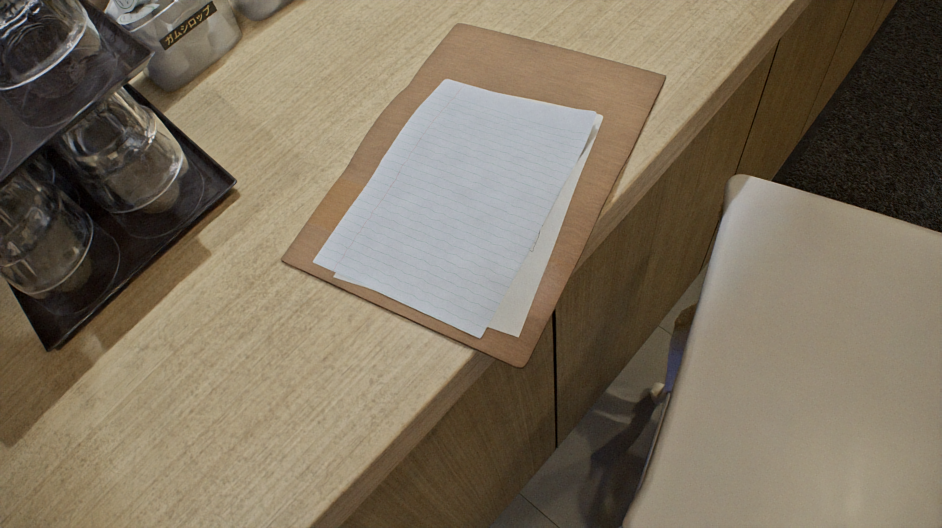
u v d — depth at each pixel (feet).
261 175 1.786
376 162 1.716
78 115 1.271
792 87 3.159
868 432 1.619
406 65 1.936
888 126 4.858
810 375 1.728
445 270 1.515
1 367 1.579
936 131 4.771
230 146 1.866
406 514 2.101
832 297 1.837
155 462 1.387
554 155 1.628
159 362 1.520
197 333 1.548
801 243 1.944
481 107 1.761
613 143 1.652
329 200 1.680
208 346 1.525
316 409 1.405
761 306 1.858
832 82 4.330
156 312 1.598
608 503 3.755
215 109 1.963
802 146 4.879
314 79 1.964
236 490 1.331
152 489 1.354
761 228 1.992
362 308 1.521
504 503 3.396
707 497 1.608
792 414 1.681
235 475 1.349
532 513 3.789
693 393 1.756
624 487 3.790
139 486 1.361
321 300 1.548
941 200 4.443
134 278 1.665
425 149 1.695
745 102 2.506
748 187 2.078
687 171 2.374
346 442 1.357
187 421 1.430
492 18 1.998
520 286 1.470
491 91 1.798
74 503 1.357
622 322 3.007
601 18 1.933
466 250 1.536
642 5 1.943
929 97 4.958
